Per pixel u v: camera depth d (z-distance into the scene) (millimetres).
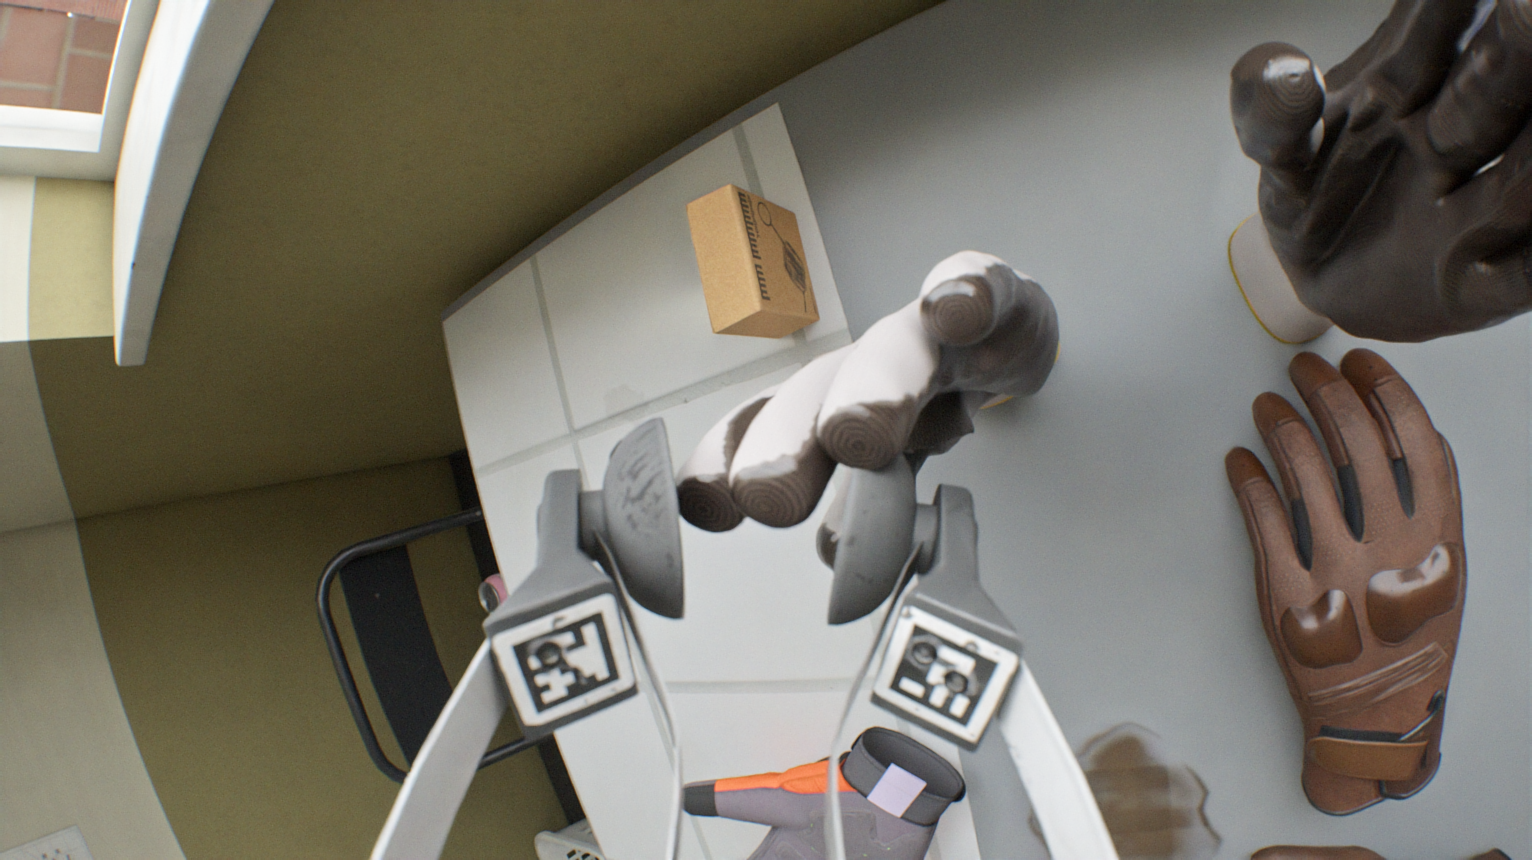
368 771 1209
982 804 329
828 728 374
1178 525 262
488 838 1413
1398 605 161
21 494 543
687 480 114
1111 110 251
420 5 211
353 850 1103
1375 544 171
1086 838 57
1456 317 97
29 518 659
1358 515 178
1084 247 269
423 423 1112
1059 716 301
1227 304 239
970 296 102
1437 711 164
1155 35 233
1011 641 76
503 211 431
